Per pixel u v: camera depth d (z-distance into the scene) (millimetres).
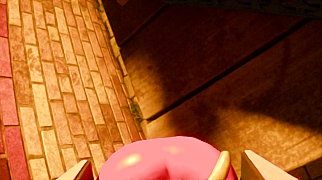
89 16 1651
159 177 106
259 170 94
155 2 267
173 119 241
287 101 180
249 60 216
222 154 88
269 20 193
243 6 199
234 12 212
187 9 242
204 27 229
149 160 106
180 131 235
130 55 284
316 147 165
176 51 246
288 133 178
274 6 176
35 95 1009
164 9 267
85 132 1123
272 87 188
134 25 283
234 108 206
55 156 935
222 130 210
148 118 261
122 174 105
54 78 1139
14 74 978
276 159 181
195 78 231
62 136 1010
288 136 178
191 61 235
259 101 194
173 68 247
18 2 1197
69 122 1080
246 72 202
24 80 1001
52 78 1129
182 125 235
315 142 165
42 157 892
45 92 1058
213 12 225
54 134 985
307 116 171
